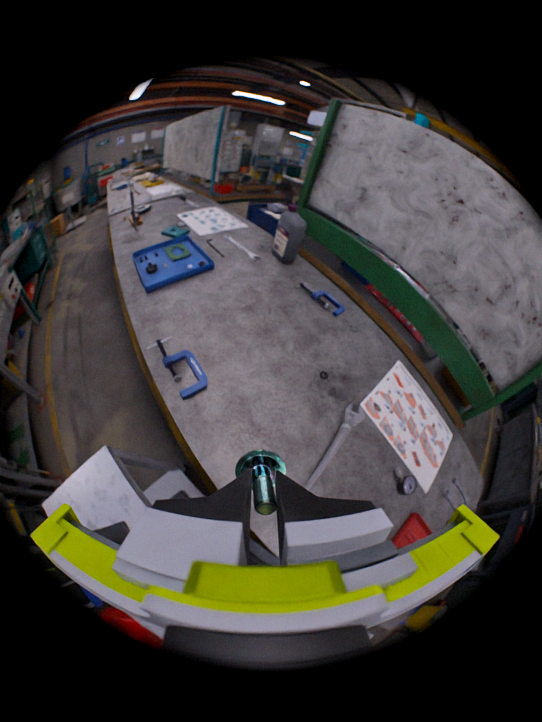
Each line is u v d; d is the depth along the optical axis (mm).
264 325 570
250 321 567
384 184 441
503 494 796
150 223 801
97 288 1570
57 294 1422
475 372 467
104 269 1726
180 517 55
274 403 462
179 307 546
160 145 3061
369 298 761
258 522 325
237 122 3398
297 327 590
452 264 421
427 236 443
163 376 438
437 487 408
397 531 335
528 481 525
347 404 496
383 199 483
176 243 710
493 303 348
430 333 579
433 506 375
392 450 452
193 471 1054
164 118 2191
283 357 529
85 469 267
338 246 718
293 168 4093
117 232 732
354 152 424
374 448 448
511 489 720
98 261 1786
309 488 349
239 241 789
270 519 332
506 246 221
